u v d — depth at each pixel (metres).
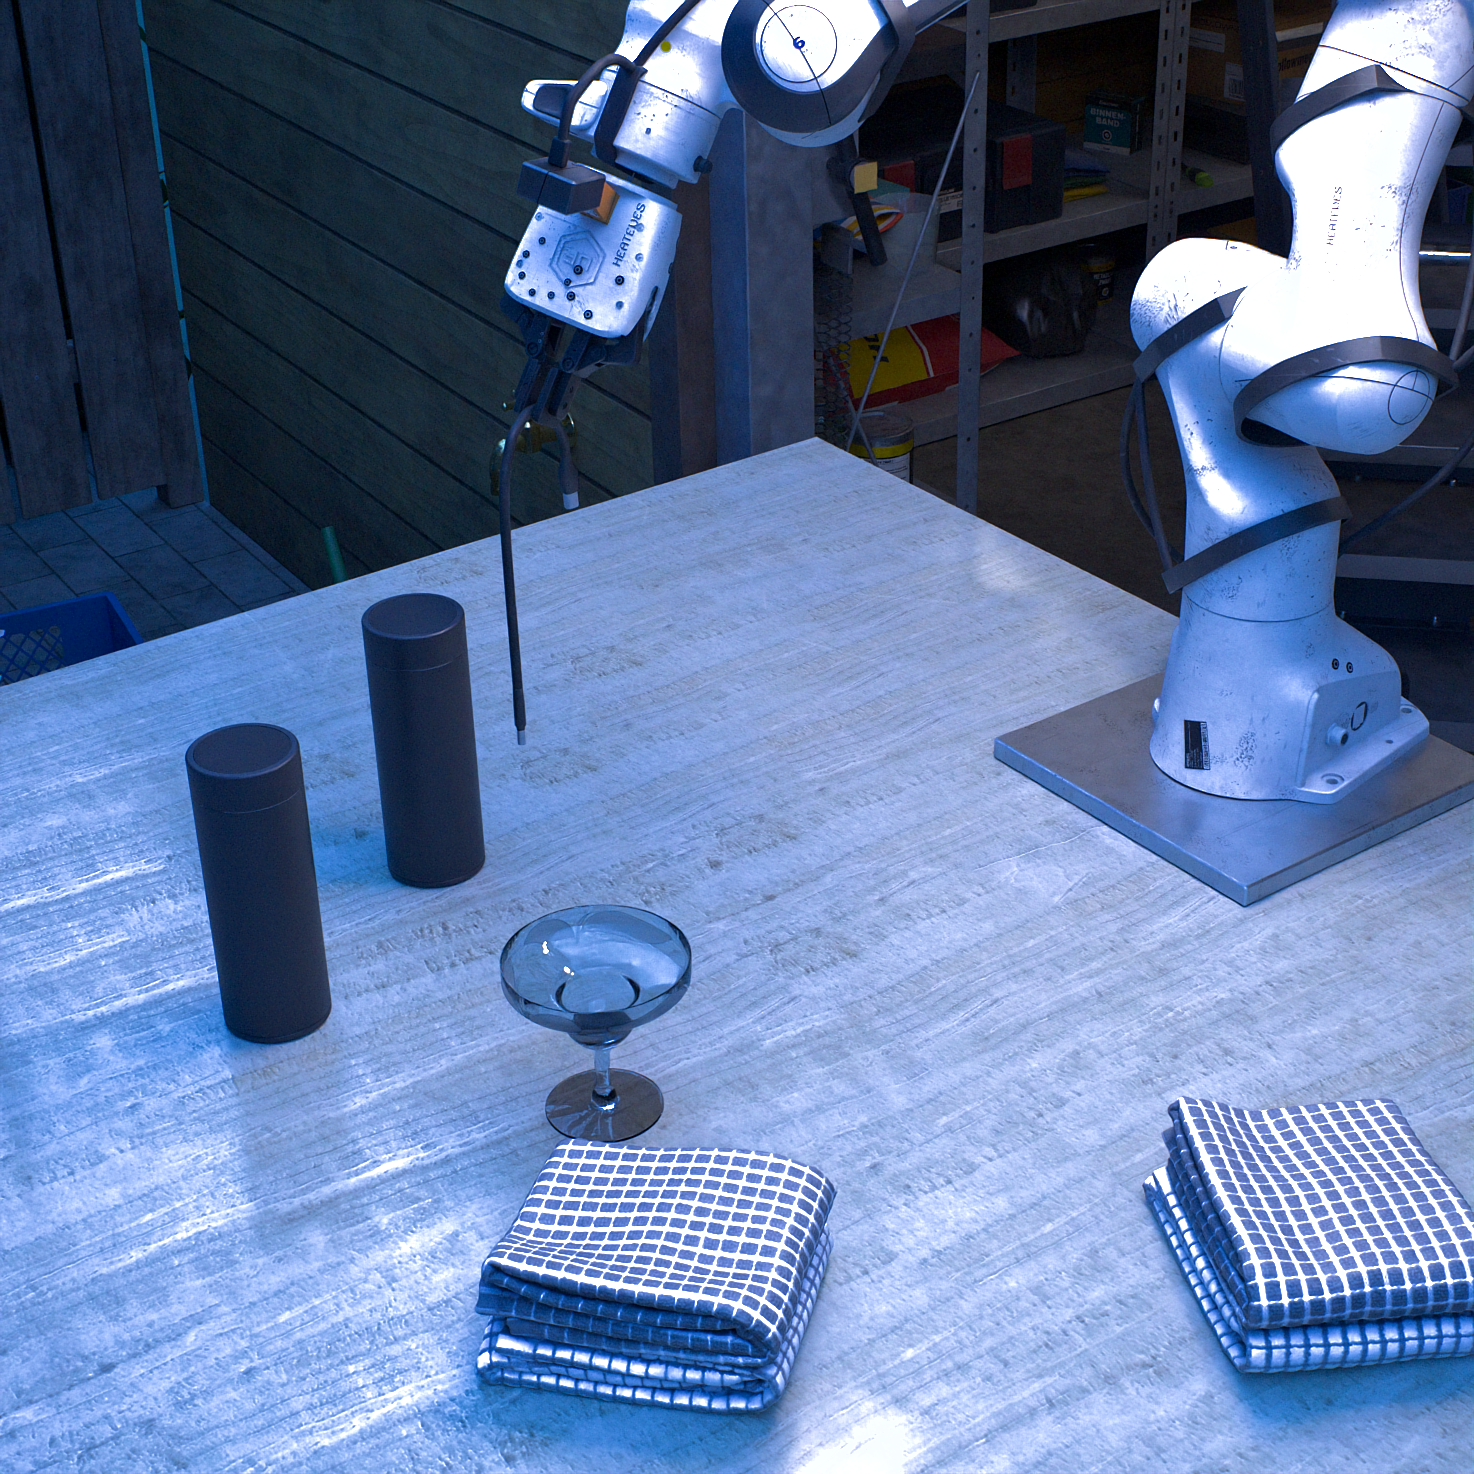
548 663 2.134
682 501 2.419
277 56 3.792
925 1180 1.533
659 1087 1.619
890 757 1.982
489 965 1.744
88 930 1.795
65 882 1.851
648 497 2.429
